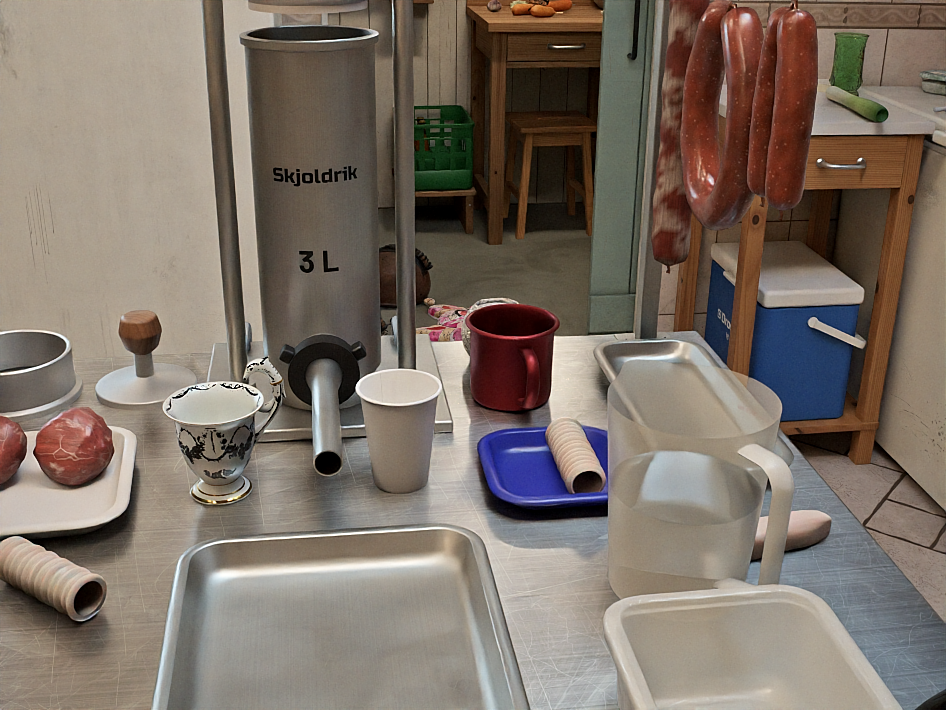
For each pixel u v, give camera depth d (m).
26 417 1.037
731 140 0.902
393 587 0.798
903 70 2.900
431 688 0.698
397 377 0.941
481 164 4.831
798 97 0.799
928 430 2.592
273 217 0.967
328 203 0.955
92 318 2.191
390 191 4.887
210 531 0.866
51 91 2.012
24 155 2.050
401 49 0.957
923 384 2.605
